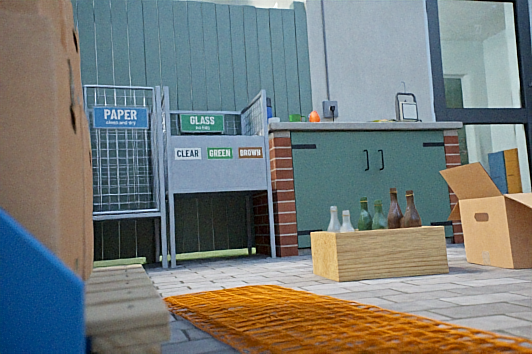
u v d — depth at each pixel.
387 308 1.090
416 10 3.930
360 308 1.040
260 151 2.807
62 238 0.557
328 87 3.602
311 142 2.923
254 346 0.807
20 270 0.460
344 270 1.588
